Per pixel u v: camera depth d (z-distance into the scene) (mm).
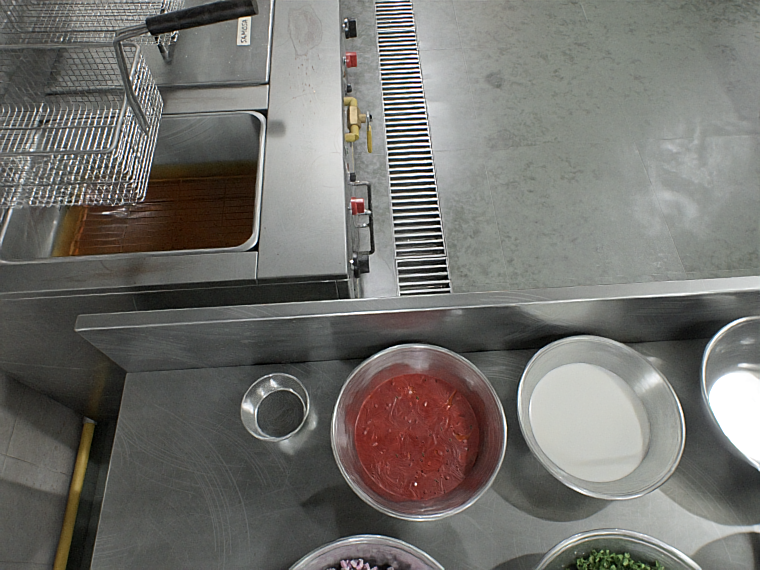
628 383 710
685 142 2073
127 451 694
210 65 1027
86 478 1433
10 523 1134
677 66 2286
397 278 1793
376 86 2250
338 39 1077
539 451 651
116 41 668
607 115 2150
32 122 974
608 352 707
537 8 2493
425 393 706
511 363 746
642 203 1932
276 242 838
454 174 2010
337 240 839
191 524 650
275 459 686
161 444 697
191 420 712
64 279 810
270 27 1083
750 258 1813
